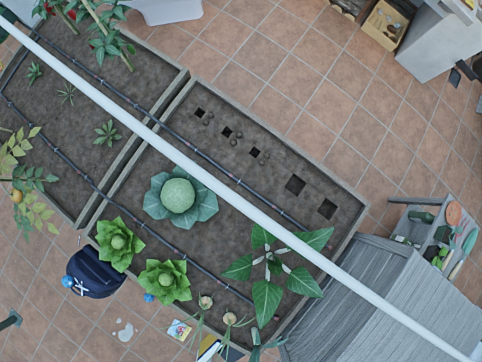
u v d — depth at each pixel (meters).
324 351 0.982
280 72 1.800
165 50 1.809
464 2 0.881
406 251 0.935
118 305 1.698
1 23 0.147
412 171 1.762
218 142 1.368
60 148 1.362
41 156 1.361
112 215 1.343
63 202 1.342
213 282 1.324
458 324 0.855
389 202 1.745
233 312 1.312
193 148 1.347
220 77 1.796
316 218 1.346
